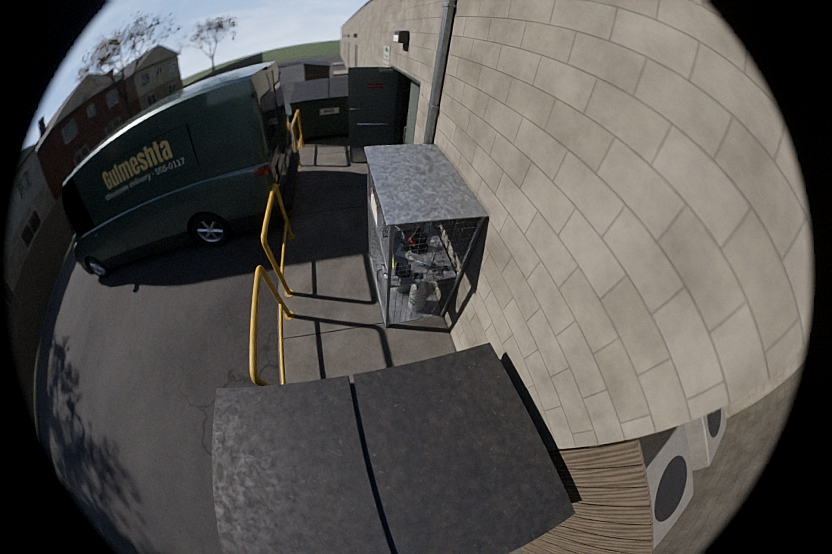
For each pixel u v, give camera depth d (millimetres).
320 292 3112
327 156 5181
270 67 2351
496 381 1411
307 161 5016
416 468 1021
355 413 1288
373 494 919
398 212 1679
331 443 1096
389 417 1238
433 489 933
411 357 2733
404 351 2768
